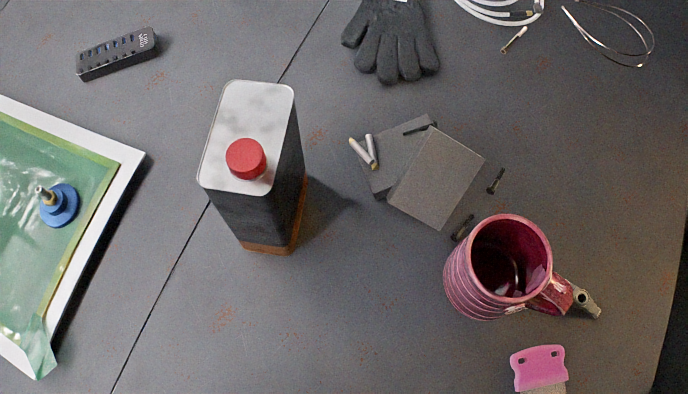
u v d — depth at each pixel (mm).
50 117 631
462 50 688
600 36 705
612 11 728
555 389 514
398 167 583
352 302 558
